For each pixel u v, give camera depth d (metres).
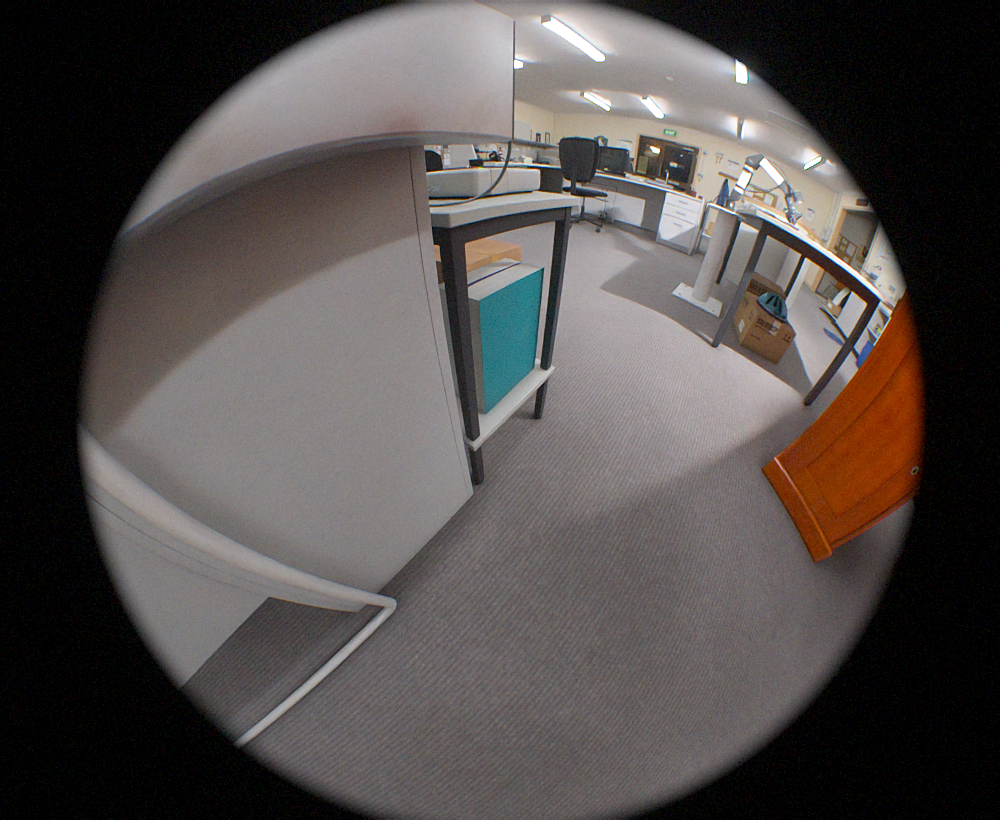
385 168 0.161
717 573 0.515
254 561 0.164
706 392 0.952
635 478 0.718
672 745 0.242
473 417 0.511
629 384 0.969
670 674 0.372
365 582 0.454
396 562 0.525
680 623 0.451
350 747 0.252
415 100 0.088
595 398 0.920
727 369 1.062
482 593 0.535
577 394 0.931
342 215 0.161
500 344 0.519
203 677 0.232
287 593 0.280
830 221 2.236
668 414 0.874
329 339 0.213
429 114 0.100
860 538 0.426
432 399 0.381
